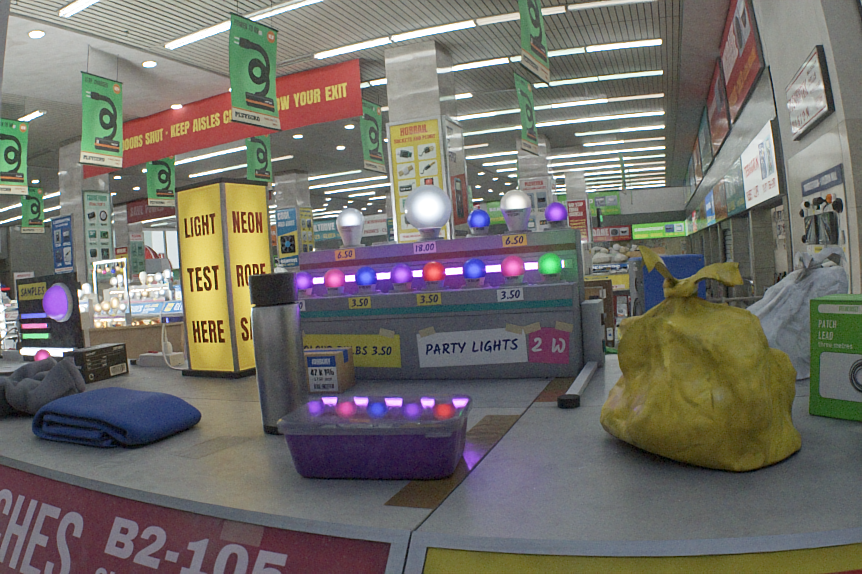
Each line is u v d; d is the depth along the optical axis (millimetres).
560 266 1094
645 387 631
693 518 445
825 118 3968
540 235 1166
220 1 6722
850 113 3484
